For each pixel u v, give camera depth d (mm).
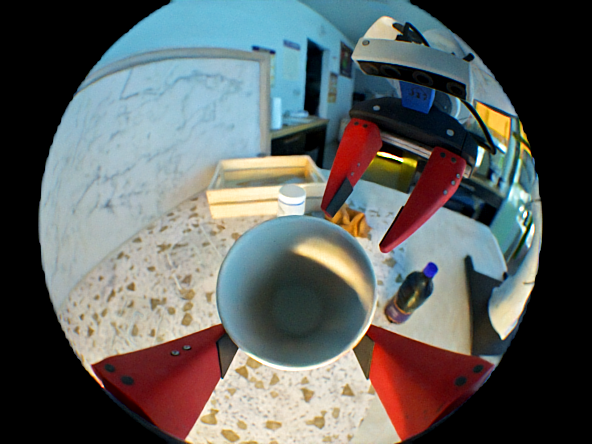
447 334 307
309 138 2181
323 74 3055
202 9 753
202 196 732
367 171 3111
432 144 116
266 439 174
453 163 98
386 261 494
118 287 372
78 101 185
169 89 467
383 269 472
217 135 745
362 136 141
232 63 630
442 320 338
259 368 284
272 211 640
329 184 147
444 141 103
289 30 1683
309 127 1614
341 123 4148
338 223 574
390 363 53
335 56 2930
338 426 194
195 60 486
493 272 427
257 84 815
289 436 181
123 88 323
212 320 352
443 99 109
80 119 234
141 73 347
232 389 247
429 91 95
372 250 527
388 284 434
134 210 523
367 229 589
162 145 542
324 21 2110
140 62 311
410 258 503
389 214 674
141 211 550
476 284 375
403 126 124
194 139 652
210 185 587
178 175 648
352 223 543
